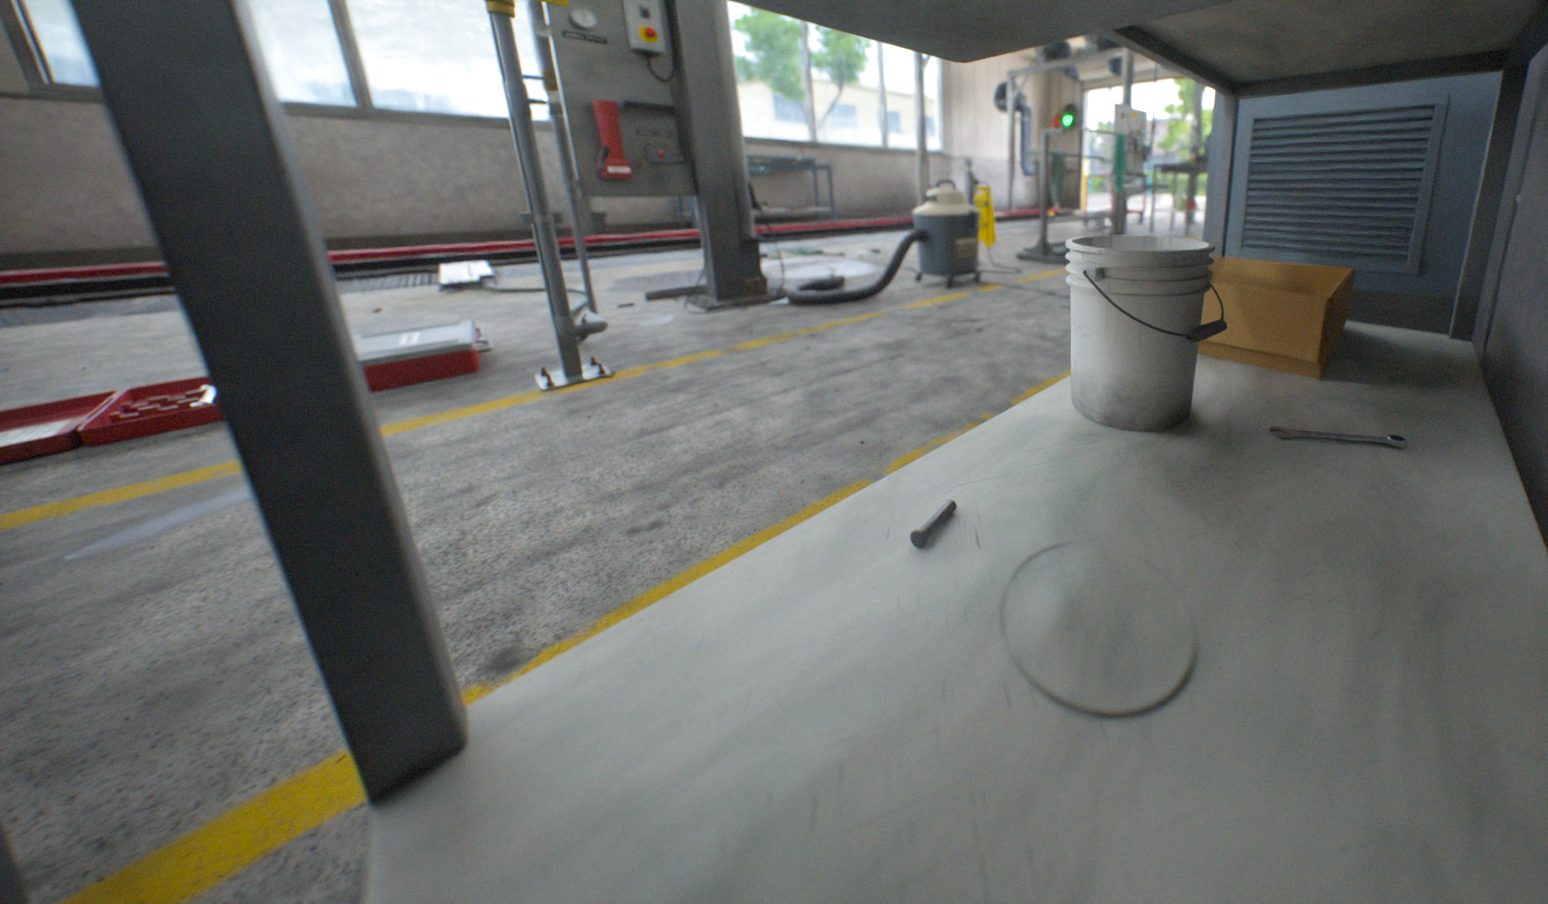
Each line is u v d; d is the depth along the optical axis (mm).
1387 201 1413
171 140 205
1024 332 1917
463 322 1684
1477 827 264
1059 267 3455
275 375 231
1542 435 620
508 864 249
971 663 354
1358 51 1010
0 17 3118
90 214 3409
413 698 280
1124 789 280
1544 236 764
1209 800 275
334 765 483
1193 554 459
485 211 4863
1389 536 483
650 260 3753
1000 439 667
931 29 462
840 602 406
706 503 882
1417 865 249
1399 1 737
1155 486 563
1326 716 319
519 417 1208
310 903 390
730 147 2324
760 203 6588
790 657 358
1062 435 678
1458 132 1287
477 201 4813
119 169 3465
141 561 744
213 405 1170
